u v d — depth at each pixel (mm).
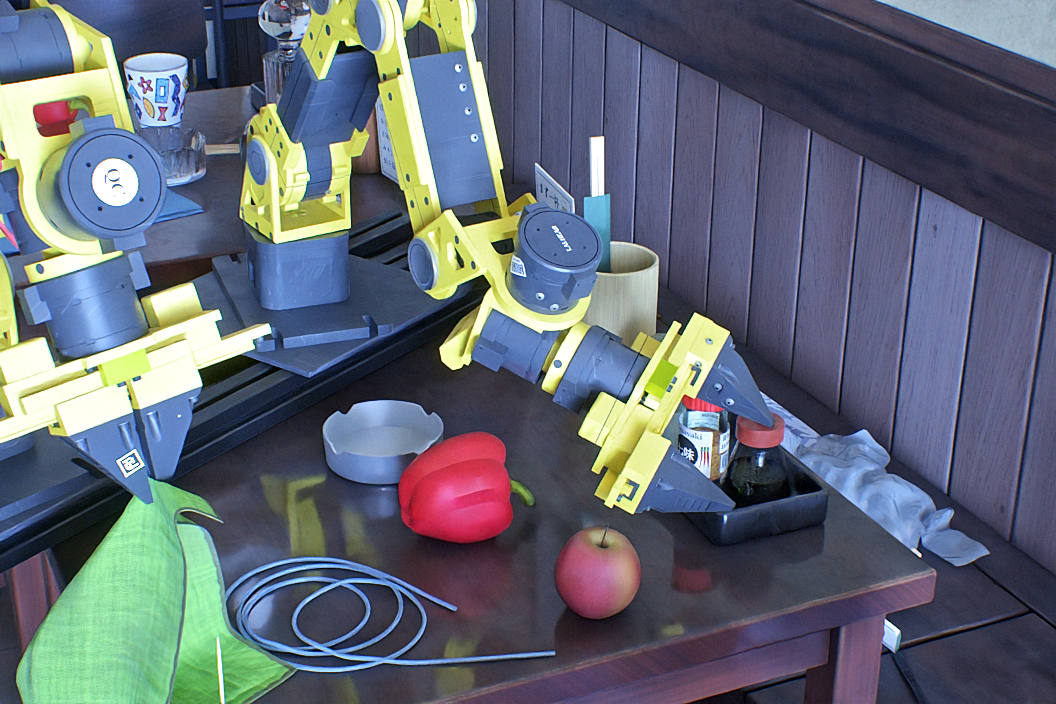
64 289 1023
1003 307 1789
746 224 2235
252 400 1453
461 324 1305
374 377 1576
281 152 1484
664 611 1234
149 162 970
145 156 969
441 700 1138
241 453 1442
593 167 1519
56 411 1031
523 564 1289
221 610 1187
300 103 1433
